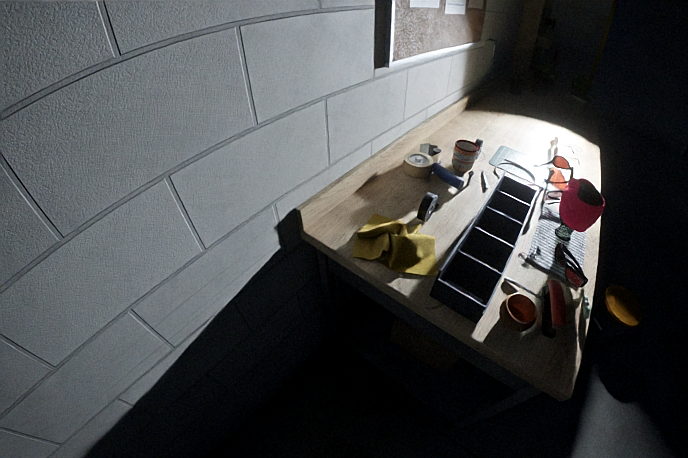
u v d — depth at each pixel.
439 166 0.947
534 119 1.410
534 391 0.553
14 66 0.189
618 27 2.988
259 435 1.117
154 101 0.362
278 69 0.509
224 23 0.380
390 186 0.944
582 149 1.181
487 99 1.599
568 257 0.699
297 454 1.062
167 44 0.332
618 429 0.946
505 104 1.555
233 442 1.086
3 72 0.182
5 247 0.255
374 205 0.877
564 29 1.965
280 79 0.526
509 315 0.541
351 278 0.853
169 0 0.297
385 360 1.189
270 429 1.139
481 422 1.116
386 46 0.711
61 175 0.296
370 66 0.714
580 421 1.028
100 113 0.306
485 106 1.505
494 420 1.114
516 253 0.725
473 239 0.723
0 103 0.194
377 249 0.738
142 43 0.304
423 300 0.640
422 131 1.124
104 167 0.345
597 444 0.926
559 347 0.525
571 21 1.875
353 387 1.285
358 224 0.821
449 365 1.053
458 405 1.025
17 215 0.259
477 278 0.650
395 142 0.999
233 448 1.066
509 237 0.754
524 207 0.773
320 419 1.177
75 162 0.306
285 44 0.489
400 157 1.075
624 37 3.010
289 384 1.298
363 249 0.747
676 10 2.165
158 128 0.388
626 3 2.669
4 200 0.238
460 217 0.832
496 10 1.246
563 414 1.072
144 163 0.396
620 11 2.813
